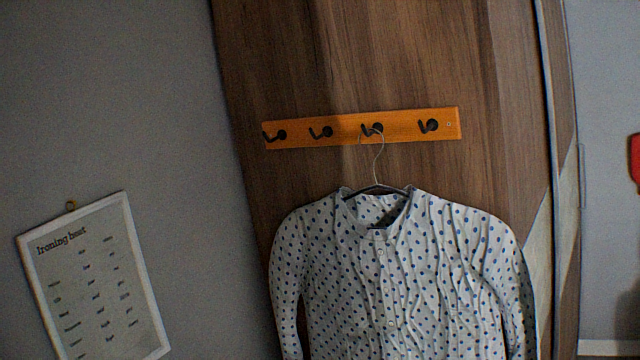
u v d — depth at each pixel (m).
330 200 1.107
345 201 1.119
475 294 0.994
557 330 1.918
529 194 1.448
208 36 1.203
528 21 1.588
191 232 1.150
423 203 1.009
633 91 2.374
